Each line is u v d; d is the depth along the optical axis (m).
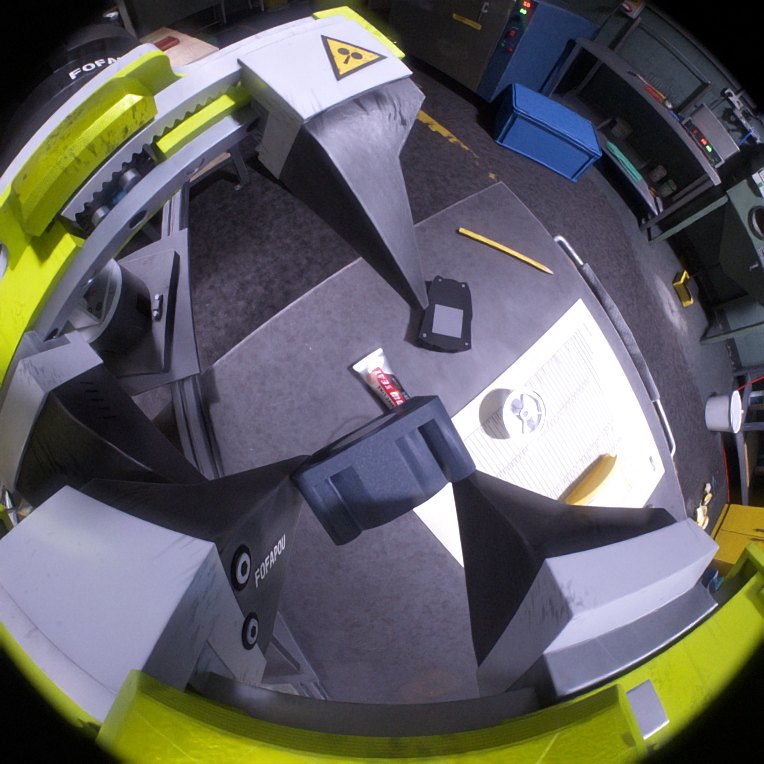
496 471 0.350
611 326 0.396
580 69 1.182
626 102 1.118
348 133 0.058
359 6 1.511
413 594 0.326
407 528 0.335
